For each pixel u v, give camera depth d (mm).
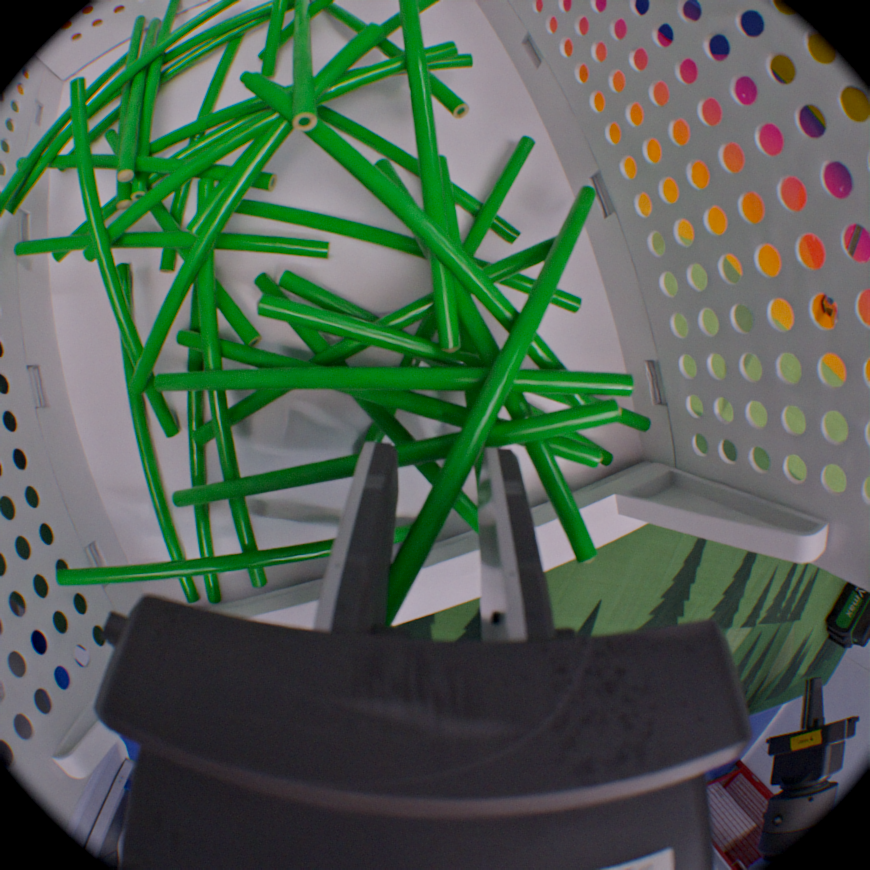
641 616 231
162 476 164
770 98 55
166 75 122
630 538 219
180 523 168
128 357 148
